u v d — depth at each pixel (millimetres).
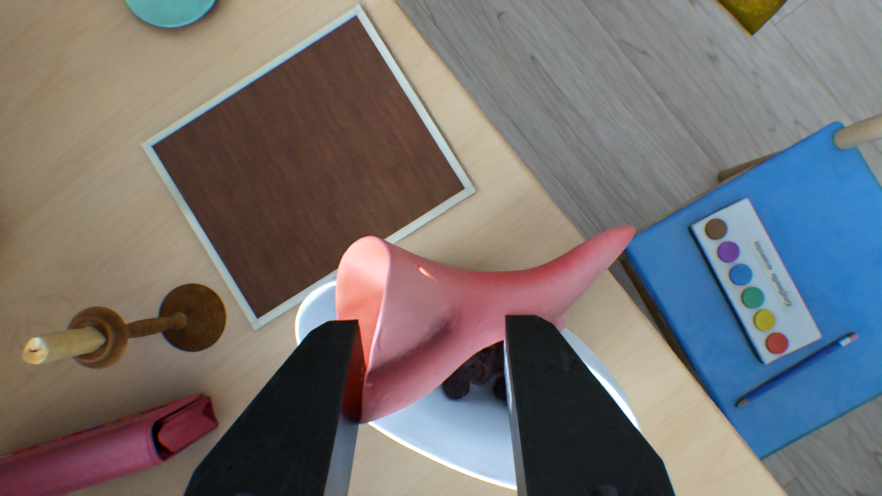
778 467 1118
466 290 191
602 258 212
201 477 149
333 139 520
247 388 525
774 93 1126
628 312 511
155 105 531
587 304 513
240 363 525
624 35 1139
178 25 516
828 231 775
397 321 165
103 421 530
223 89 529
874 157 1117
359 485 519
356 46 520
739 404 771
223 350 526
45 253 534
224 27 529
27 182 535
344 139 519
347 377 176
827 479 1114
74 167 534
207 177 524
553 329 189
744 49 1129
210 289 526
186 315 510
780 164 778
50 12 536
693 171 1131
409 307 168
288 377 176
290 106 522
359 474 519
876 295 771
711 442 507
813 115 1122
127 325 428
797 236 776
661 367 509
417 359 178
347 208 518
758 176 779
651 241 784
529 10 1147
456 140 519
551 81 1144
